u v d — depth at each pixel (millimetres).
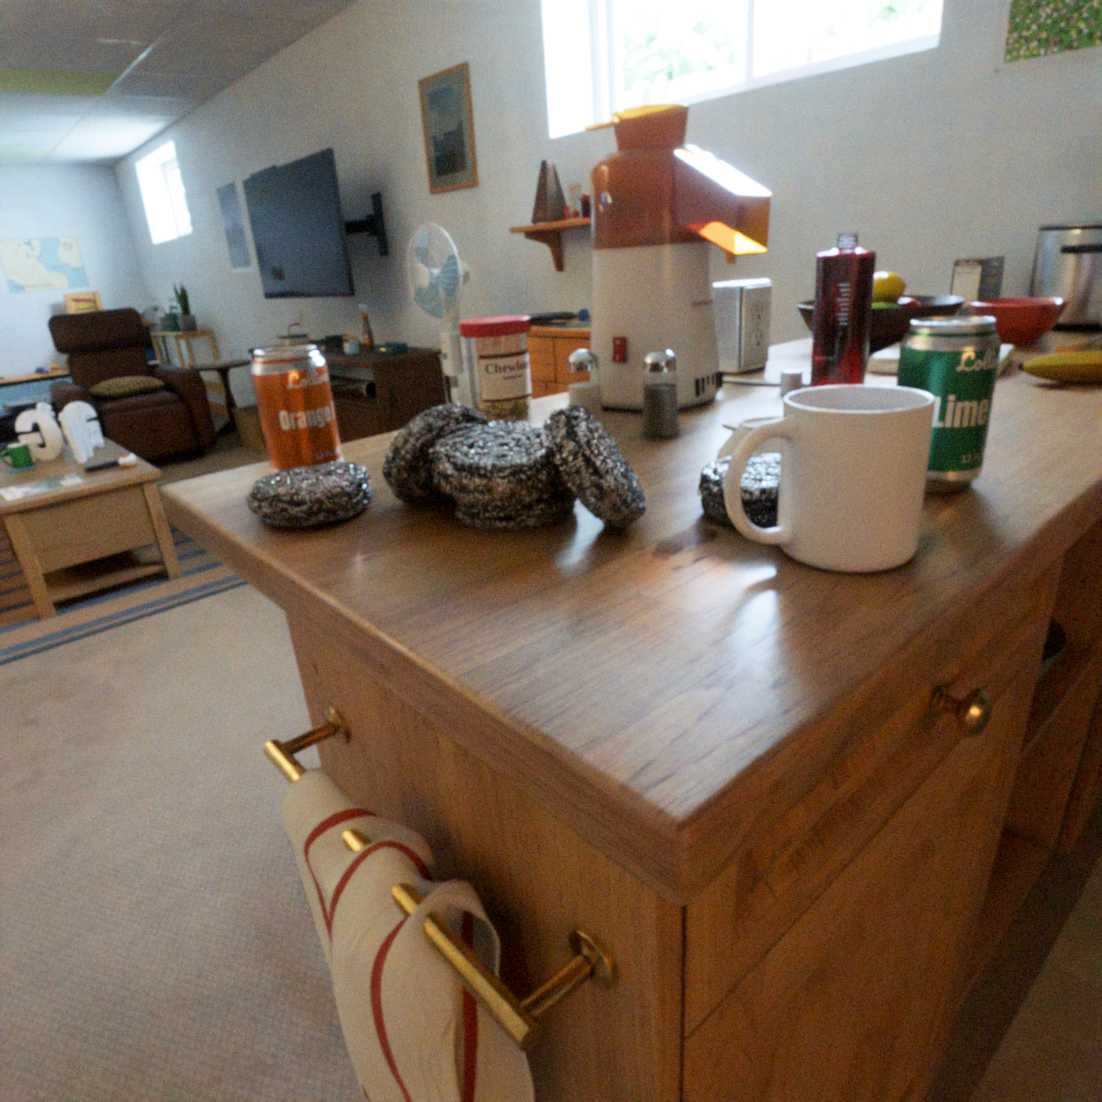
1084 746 1159
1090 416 715
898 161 1816
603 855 321
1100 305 1241
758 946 389
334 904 409
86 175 6891
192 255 6025
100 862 1517
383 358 3416
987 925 1092
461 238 3247
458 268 2757
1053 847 1219
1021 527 462
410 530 537
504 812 383
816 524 412
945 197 1761
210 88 4581
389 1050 395
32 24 3176
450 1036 377
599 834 280
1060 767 1168
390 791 513
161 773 1788
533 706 316
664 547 471
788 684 318
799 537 424
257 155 4547
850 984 531
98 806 1686
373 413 3445
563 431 469
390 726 473
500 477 479
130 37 3492
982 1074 1008
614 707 311
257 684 2156
